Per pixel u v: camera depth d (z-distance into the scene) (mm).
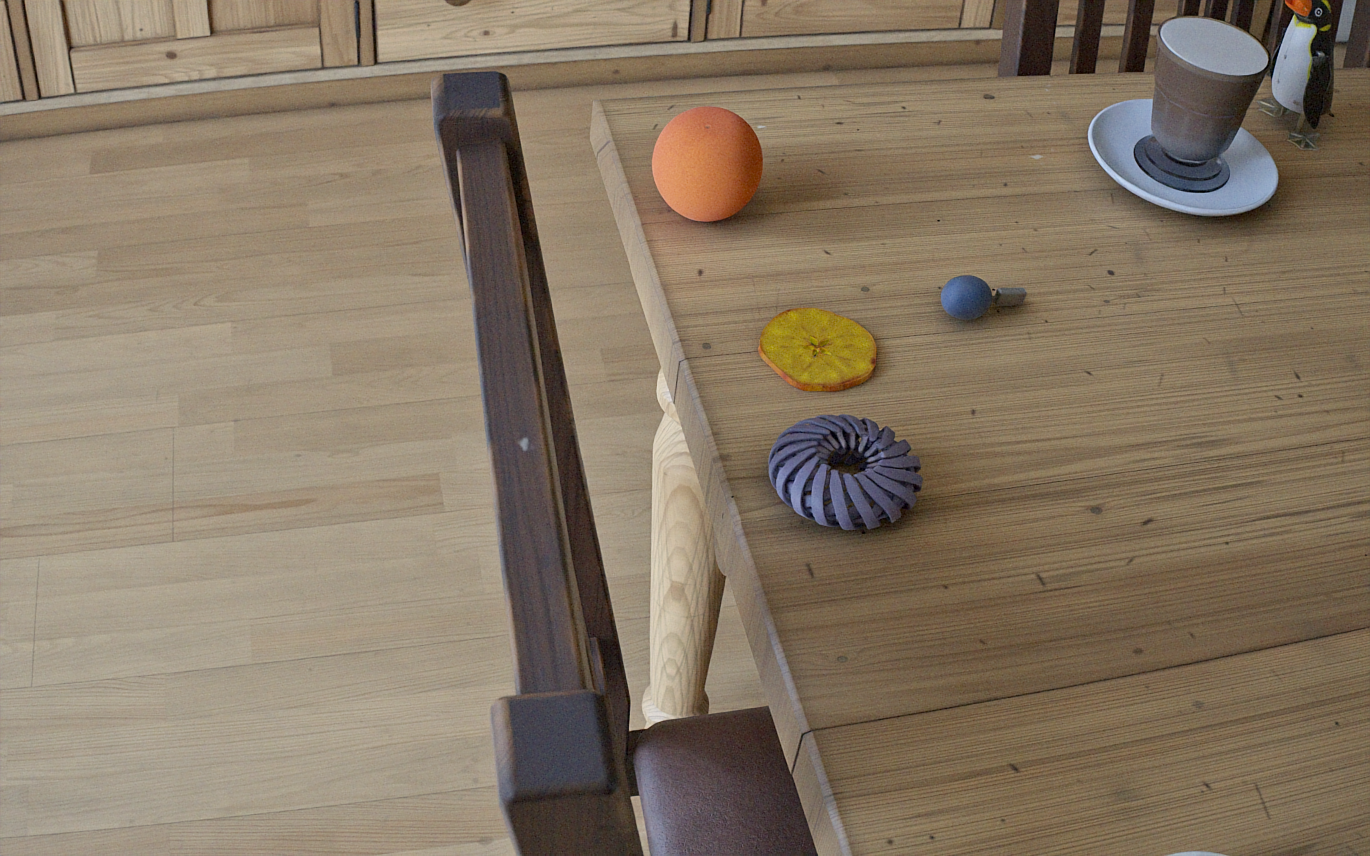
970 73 2762
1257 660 853
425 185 2416
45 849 1542
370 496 1941
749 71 2697
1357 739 814
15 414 2002
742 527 906
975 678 836
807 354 1011
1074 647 854
